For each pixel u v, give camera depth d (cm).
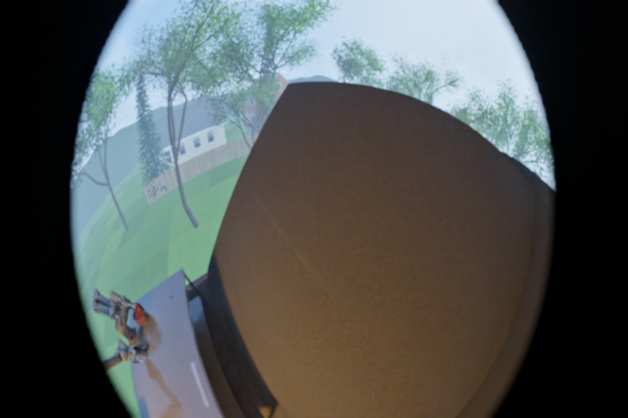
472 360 26.1
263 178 167.5
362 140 108.0
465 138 59.8
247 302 136.2
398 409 43.4
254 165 188.2
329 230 106.0
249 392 106.7
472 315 37.8
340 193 108.2
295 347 95.7
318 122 139.7
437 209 67.8
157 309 83.5
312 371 83.0
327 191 114.8
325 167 121.4
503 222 33.7
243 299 140.8
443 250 60.8
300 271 110.8
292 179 139.3
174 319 87.3
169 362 54.7
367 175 99.5
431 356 46.7
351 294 86.2
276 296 117.5
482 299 35.7
